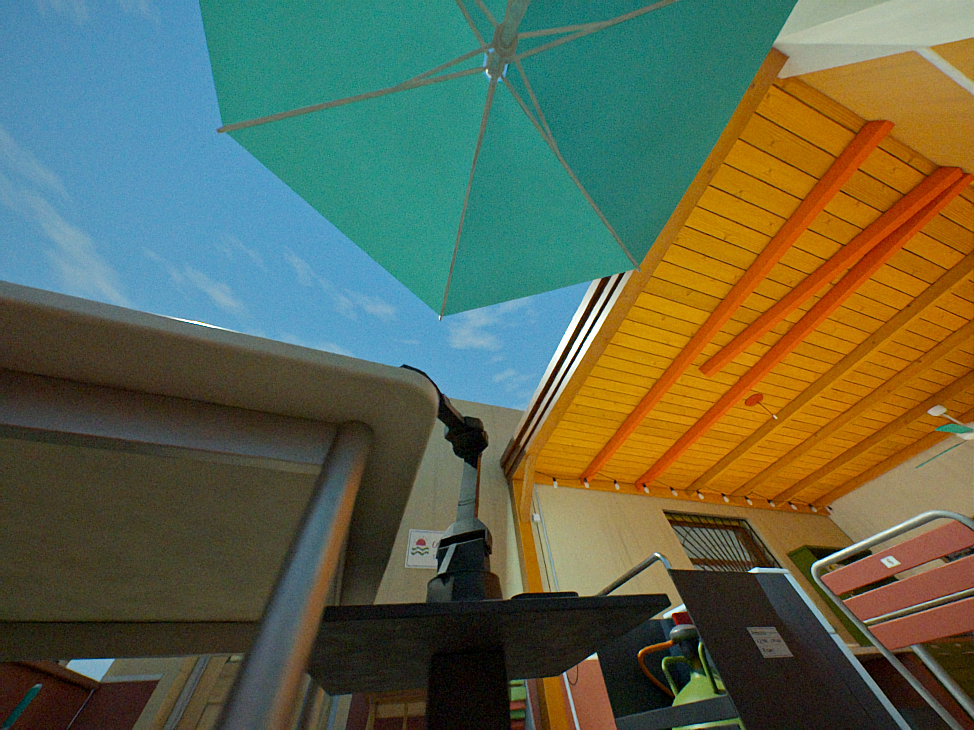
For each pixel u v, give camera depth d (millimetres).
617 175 1422
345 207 1323
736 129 1506
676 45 1174
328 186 1284
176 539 396
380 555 474
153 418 236
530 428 2949
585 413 2957
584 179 1480
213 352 234
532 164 1465
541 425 2769
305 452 256
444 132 1376
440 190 1453
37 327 211
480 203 1519
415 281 1551
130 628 551
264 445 249
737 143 1694
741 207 1904
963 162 1715
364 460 271
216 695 1797
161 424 235
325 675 413
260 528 397
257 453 242
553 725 1856
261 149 1189
